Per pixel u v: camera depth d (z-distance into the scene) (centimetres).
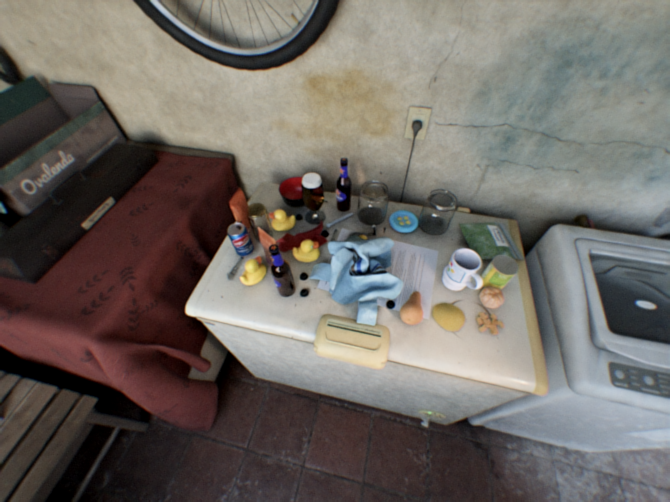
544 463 137.8
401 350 81.8
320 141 118.1
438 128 102.9
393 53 88.0
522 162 105.8
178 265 107.0
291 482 133.8
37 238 90.5
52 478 103.6
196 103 117.1
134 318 91.2
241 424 148.0
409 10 79.1
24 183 100.8
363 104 102.2
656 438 94.3
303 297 91.9
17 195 99.3
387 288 86.2
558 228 99.8
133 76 113.9
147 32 99.4
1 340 93.2
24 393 89.6
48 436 97.3
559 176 106.9
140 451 141.2
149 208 110.6
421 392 105.4
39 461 95.9
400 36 84.2
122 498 130.6
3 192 97.6
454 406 110.6
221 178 124.3
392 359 82.2
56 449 100.8
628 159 96.8
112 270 93.3
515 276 96.3
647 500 129.5
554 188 111.1
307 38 81.1
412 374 90.7
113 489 132.5
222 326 96.2
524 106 91.3
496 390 84.7
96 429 146.9
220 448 141.9
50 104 124.8
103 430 146.6
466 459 138.9
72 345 80.8
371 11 81.2
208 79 107.9
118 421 127.4
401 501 129.6
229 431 146.2
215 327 99.0
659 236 117.4
